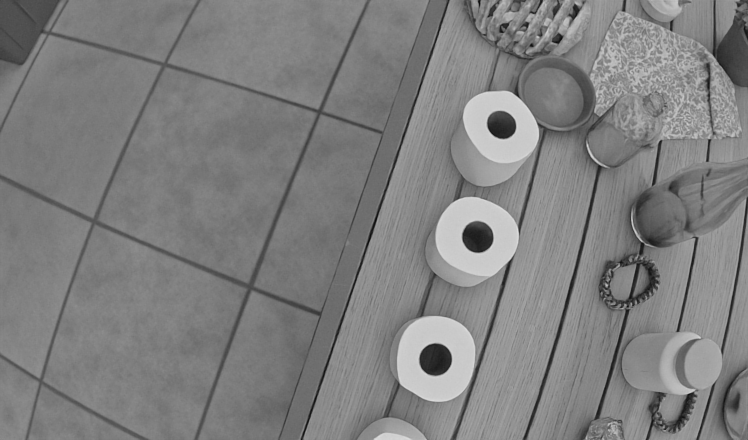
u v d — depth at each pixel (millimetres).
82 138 1537
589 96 763
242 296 1447
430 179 755
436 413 694
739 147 770
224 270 1462
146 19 1619
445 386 602
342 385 701
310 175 1512
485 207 643
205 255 1469
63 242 1474
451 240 635
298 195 1501
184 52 1591
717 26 817
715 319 715
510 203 749
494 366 706
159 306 1440
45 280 1451
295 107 1551
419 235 740
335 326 716
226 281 1455
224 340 1424
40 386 1388
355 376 703
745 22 673
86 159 1523
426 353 710
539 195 752
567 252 736
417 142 766
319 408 695
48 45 1606
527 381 702
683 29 812
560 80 778
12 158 1527
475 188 753
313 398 698
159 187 1506
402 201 749
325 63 1581
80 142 1534
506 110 667
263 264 1463
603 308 720
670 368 578
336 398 697
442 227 638
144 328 1427
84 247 1473
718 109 771
